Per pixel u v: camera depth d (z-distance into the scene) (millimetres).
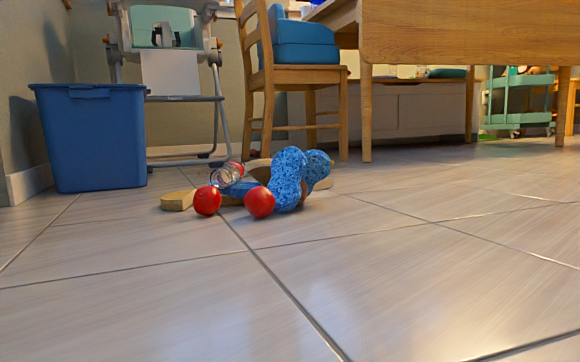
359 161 1824
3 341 348
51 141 1155
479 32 1723
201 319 370
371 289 420
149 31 2071
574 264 470
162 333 348
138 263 535
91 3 2260
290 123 2698
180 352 317
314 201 915
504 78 3025
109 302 417
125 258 559
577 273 441
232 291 430
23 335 357
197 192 794
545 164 1415
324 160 858
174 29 2116
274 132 2742
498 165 1447
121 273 500
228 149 1857
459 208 781
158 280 471
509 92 3434
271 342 326
